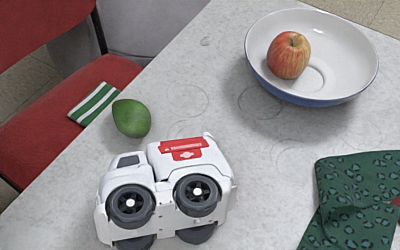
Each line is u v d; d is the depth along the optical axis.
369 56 0.901
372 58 0.892
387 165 0.828
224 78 0.937
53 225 0.732
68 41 1.534
